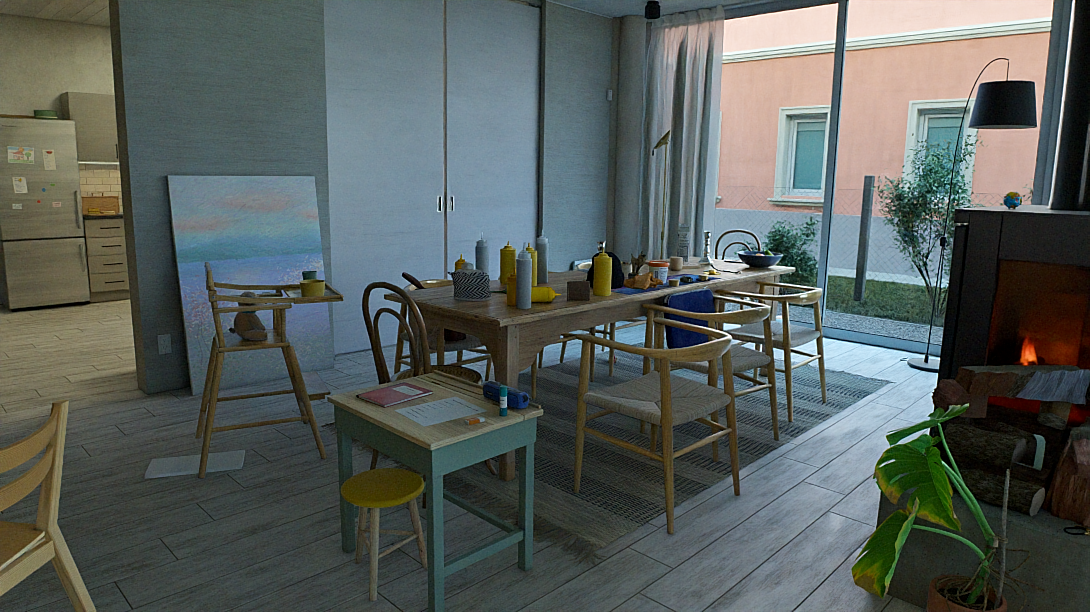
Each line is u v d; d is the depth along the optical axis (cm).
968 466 221.6
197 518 269.4
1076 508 196.8
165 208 412.6
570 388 446.3
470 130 578.3
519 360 302.3
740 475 318.8
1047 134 475.0
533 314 295.4
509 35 594.5
